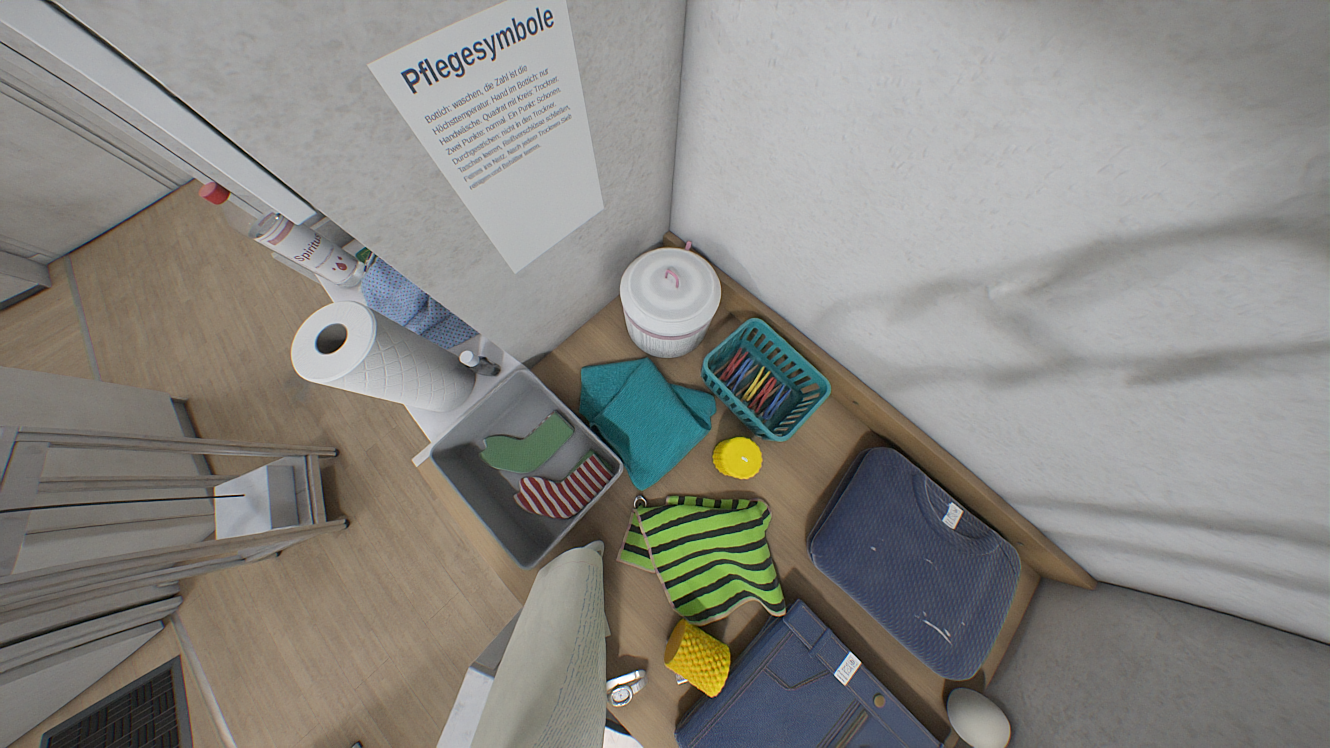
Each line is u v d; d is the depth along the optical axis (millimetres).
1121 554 314
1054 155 173
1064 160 171
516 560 379
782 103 274
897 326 353
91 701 952
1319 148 113
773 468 486
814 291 413
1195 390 186
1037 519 382
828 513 445
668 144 391
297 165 161
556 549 444
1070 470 302
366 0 137
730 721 342
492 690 288
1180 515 241
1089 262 192
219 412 1355
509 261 334
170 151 425
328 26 134
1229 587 247
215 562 944
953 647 358
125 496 924
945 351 328
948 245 256
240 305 1559
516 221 304
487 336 394
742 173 362
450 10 163
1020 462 346
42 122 1386
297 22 126
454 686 1030
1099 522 312
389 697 1007
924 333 333
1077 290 207
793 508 466
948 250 259
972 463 409
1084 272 197
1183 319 171
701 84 317
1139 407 219
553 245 368
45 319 1513
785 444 499
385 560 1169
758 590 403
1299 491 179
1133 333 196
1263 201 127
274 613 1083
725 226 449
